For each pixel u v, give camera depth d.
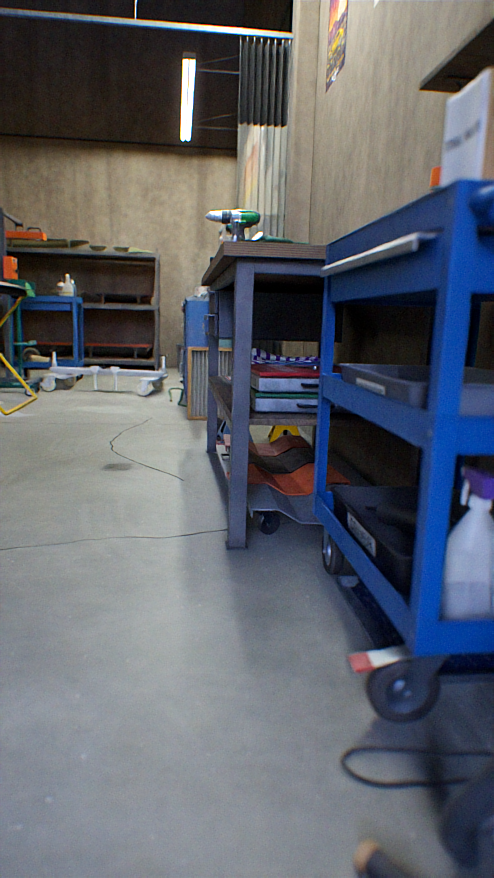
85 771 0.924
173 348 8.743
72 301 6.144
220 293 2.625
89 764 0.939
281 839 0.813
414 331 2.163
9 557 1.731
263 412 1.897
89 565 1.692
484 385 1.109
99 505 2.237
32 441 3.339
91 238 8.335
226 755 0.968
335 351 3.236
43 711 1.061
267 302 2.654
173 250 8.484
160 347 8.720
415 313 2.156
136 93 8.051
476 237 0.898
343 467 2.957
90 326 8.557
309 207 3.871
